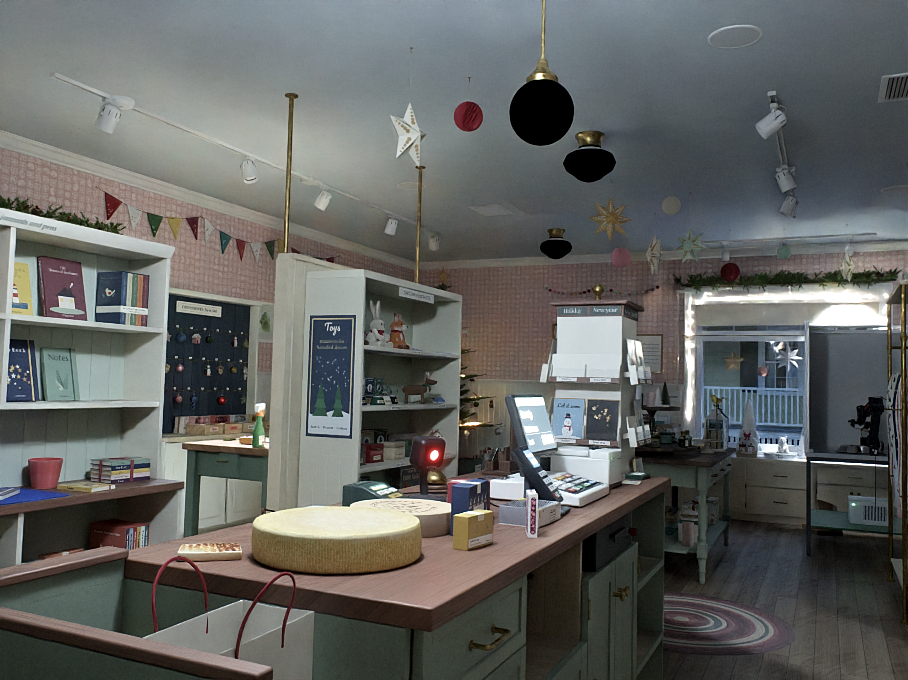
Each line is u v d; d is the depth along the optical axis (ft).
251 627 3.962
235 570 4.337
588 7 10.020
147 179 19.228
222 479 19.920
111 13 10.545
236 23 10.742
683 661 11.876
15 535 7.763
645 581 8.438
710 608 14.718
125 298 9.597
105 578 4.435
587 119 14.225
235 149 16.530
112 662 2.966
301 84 12.906
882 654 12.441
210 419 20.406
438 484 7.825
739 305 26.680
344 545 4.298
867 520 20.236
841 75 11.948
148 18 10.663
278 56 11.807
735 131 14.664
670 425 25.795
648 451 17.795
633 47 11.162
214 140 15.963
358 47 11.411
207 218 21.353
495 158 16.842
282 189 20.122
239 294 22.515
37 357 9.061
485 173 18.065
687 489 25.598
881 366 22.301
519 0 9.886
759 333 26.639
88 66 12.390
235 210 22.200
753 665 11.785
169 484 9.460
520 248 27.894
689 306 27.285
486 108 13.797
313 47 11.453
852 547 21.024
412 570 4.447
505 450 9.128
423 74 12.348
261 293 23.392
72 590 4.240
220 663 2.780
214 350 21.376
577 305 10.867
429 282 31.748
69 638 3.070
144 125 15.250
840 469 23.728
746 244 25.967
